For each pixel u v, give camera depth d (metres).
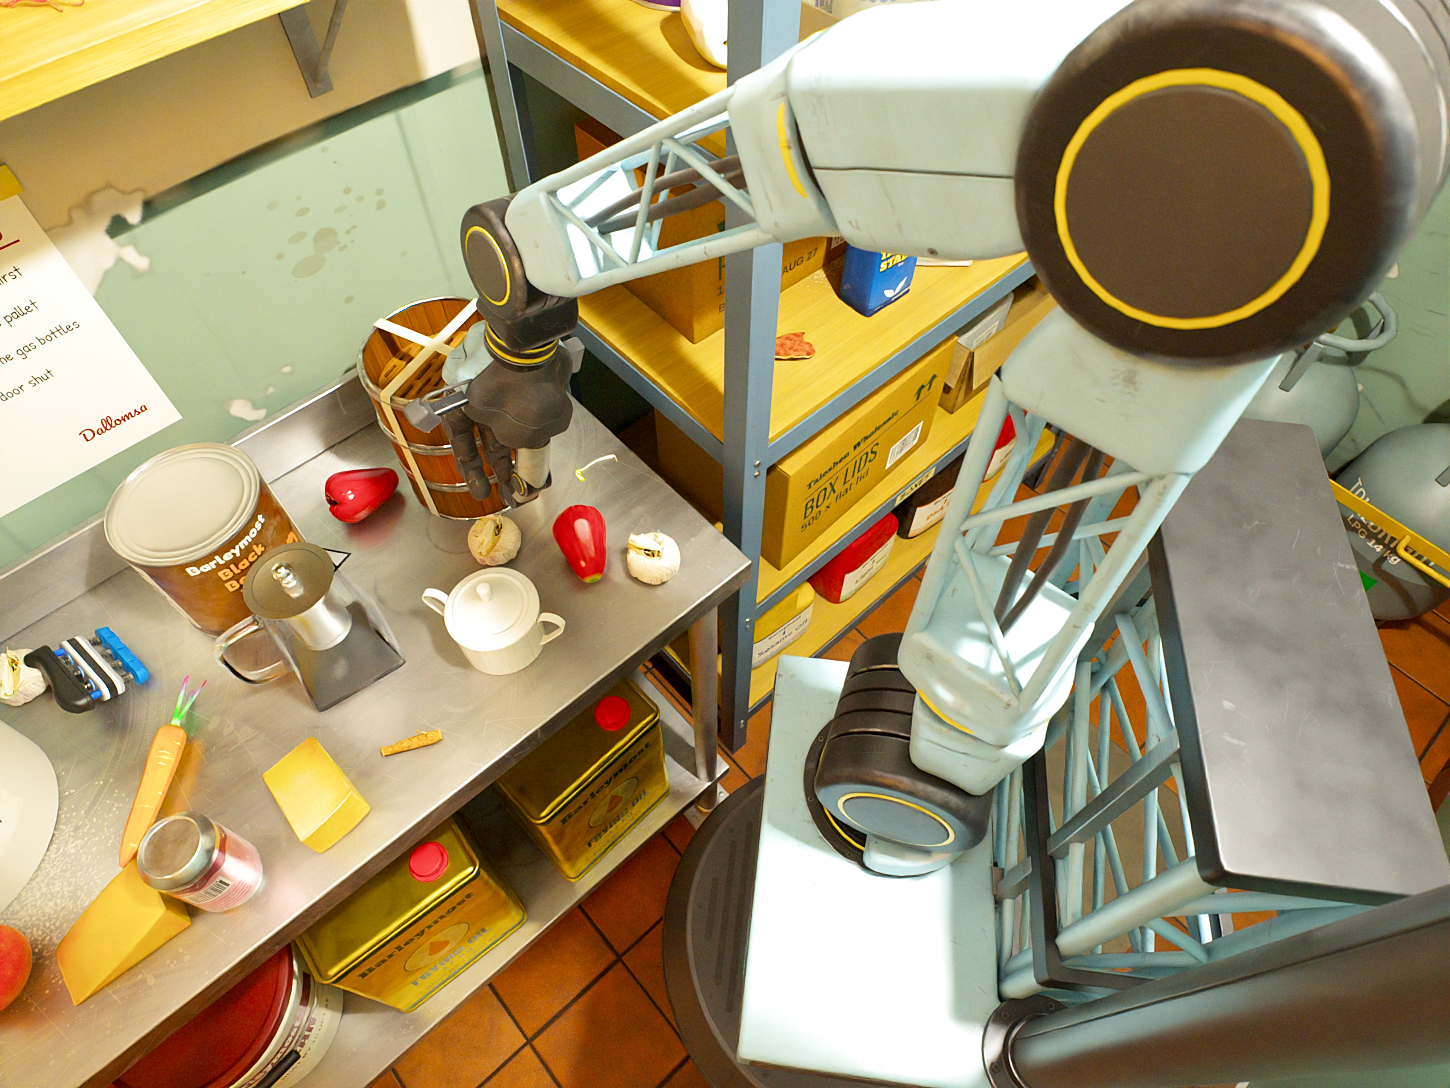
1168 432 0.314
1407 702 1.832
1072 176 0.268
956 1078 0.657
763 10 0.590
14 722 0.894
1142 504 0.347
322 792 0.807
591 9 0.846
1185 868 0.436
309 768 0.840
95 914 0.761
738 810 1.421
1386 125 0.210
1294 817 0.414
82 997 0.747
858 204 0.351
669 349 1.094
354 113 0.879
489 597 0.862
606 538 1.012
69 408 0.869
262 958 0.795
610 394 1.474
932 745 0.569
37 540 0.936
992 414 0.370
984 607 0.460
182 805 0.845
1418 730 1.798
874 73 0.312
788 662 0.849
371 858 0.819
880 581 1.821
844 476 1.312
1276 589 0.483
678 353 1.090
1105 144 0.255
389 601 0.969
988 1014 0.681
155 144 0.774
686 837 1.698
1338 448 1.998
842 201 0.355
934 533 1.885
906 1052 0.667
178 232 0.836
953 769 0.588
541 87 1.007
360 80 0.862
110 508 0.857
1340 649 0.463
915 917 0.721
